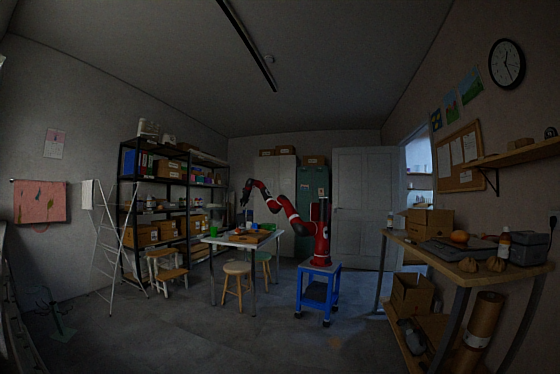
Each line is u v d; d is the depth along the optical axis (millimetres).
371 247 2721
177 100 2457
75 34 742
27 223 831
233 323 1442
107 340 884
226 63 1748
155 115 2340
